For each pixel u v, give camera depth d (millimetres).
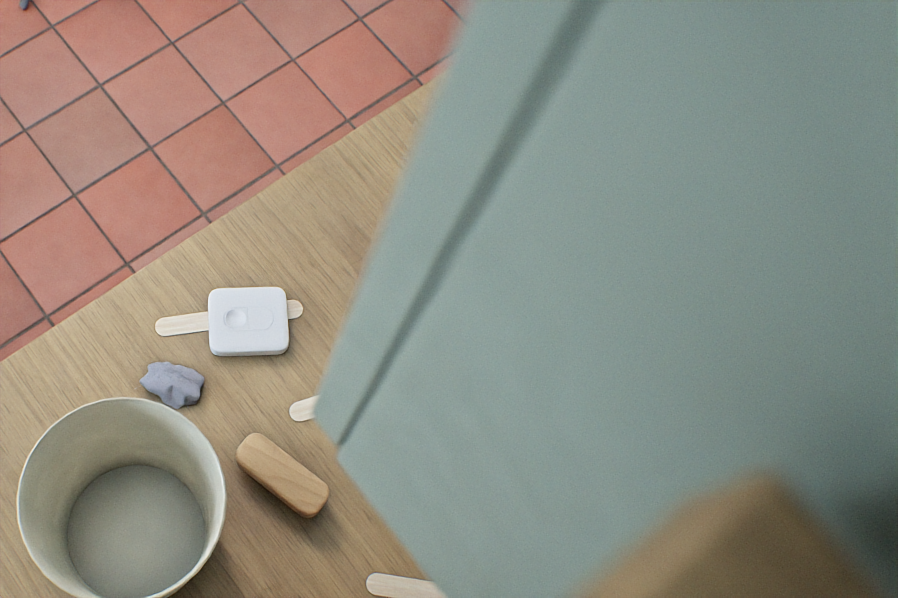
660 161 128
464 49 154
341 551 869
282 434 904
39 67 2093
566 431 195
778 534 114
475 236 181
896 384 115
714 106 115
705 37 110
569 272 162
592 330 166
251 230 973
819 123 103
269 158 2036
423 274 214
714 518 116
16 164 2012
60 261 1942
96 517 869
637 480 182
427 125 177
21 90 2073
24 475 714
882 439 122
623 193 138
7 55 2102
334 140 2052
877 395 119
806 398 130
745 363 137
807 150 107
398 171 1000
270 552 867
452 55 158
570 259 159
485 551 280
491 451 234
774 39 102
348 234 974
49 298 1915
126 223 1974
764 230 119
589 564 223
